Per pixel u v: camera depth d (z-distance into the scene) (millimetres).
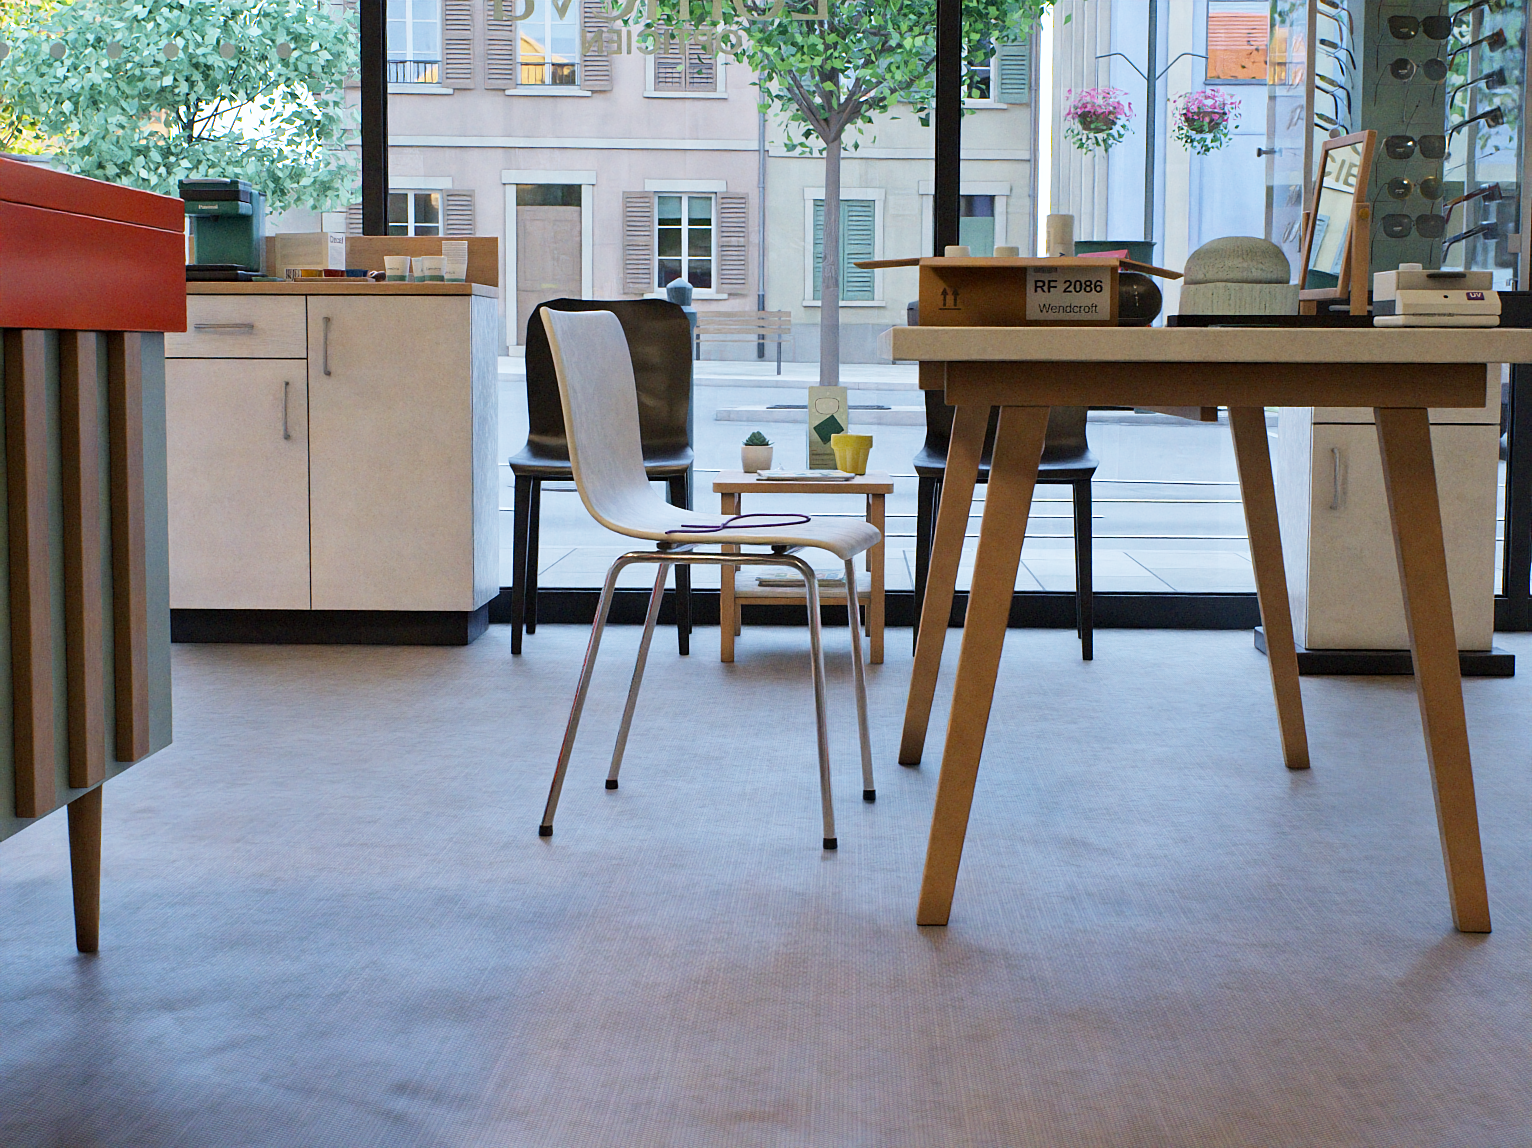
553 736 4385
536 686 5036
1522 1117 2219
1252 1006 2592
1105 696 4923
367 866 3276
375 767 4052
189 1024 2506
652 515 3689
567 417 3420
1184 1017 2548
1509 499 6102
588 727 4491
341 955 2794
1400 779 3978
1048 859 3339
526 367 5922
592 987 2658
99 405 2571
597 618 3455
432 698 4856
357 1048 2423
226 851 3370
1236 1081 2325
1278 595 4053
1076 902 3079
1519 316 5147
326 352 5574
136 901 3063
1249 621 6141
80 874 2791
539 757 4158
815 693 3397
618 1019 2532
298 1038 2457
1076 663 5444
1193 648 5729
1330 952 2827
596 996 2621
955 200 6068
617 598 6197
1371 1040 2466
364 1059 2385
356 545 5649
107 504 2601
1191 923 2968
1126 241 3928
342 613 5737
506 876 3217
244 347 5615
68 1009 2561
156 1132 2161
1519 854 3385
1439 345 2710
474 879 3198
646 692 4954
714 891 3133
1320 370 2864
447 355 5598
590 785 3893
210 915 2989
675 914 3004
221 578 5669
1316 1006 2593
